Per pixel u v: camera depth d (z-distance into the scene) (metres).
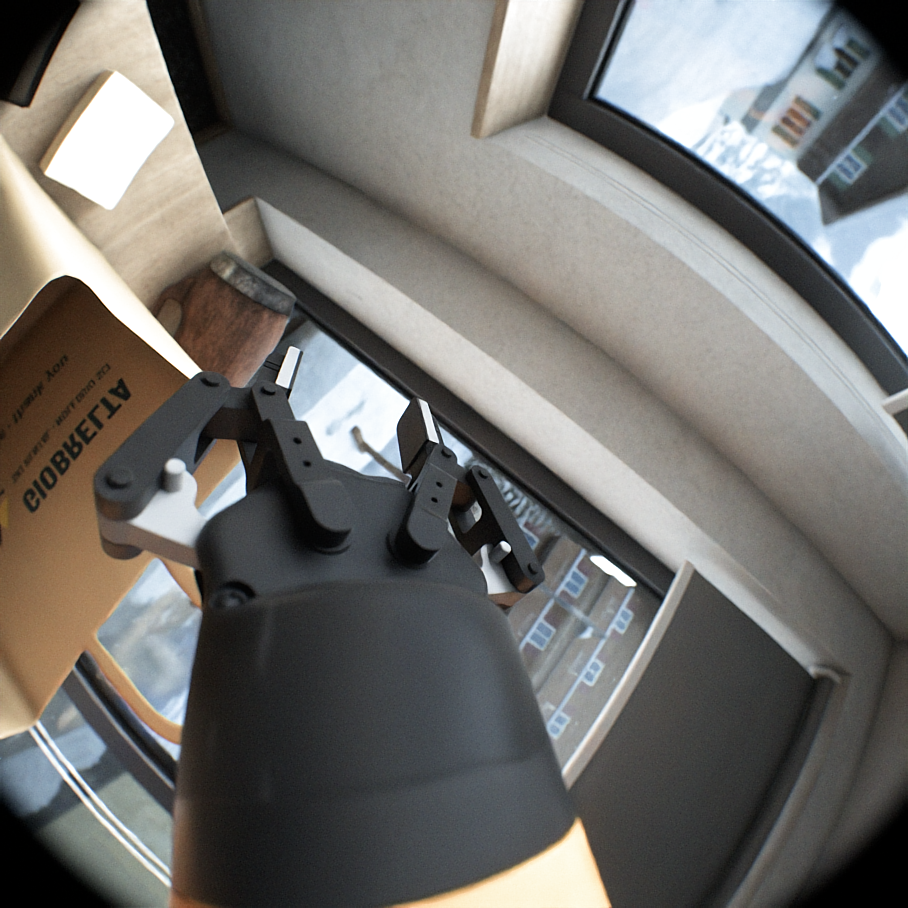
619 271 0.520
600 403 0.625
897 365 0.412
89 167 0.182
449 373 0.760
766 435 0.532
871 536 0.472
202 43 0.558
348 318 0.843
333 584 0.056
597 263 0.535
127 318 0.112
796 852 0.352
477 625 0.059
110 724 0.452
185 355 0.222
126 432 0.216
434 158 0.561
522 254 0.619
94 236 0.240
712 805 0.449
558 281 0.614
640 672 0.524
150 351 0.237
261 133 0.761
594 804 0.440
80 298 0.244
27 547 0.179
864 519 0.467
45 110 0.135
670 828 0.427
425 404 0.178
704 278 0.434
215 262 0.345
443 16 0.343
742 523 0.588
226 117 0.760
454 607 0.059
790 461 0.526
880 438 0.405
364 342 0.825
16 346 0.223
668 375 0.602
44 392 0.215
